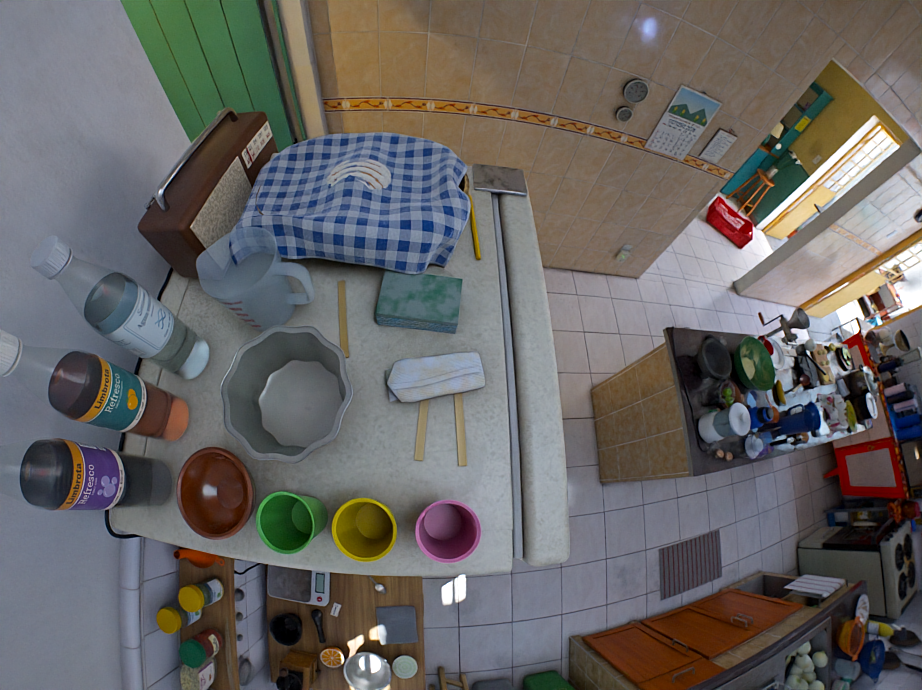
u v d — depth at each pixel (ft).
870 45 1.925
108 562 1.023
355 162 1.302
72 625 0.700
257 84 3.250
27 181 0.639
